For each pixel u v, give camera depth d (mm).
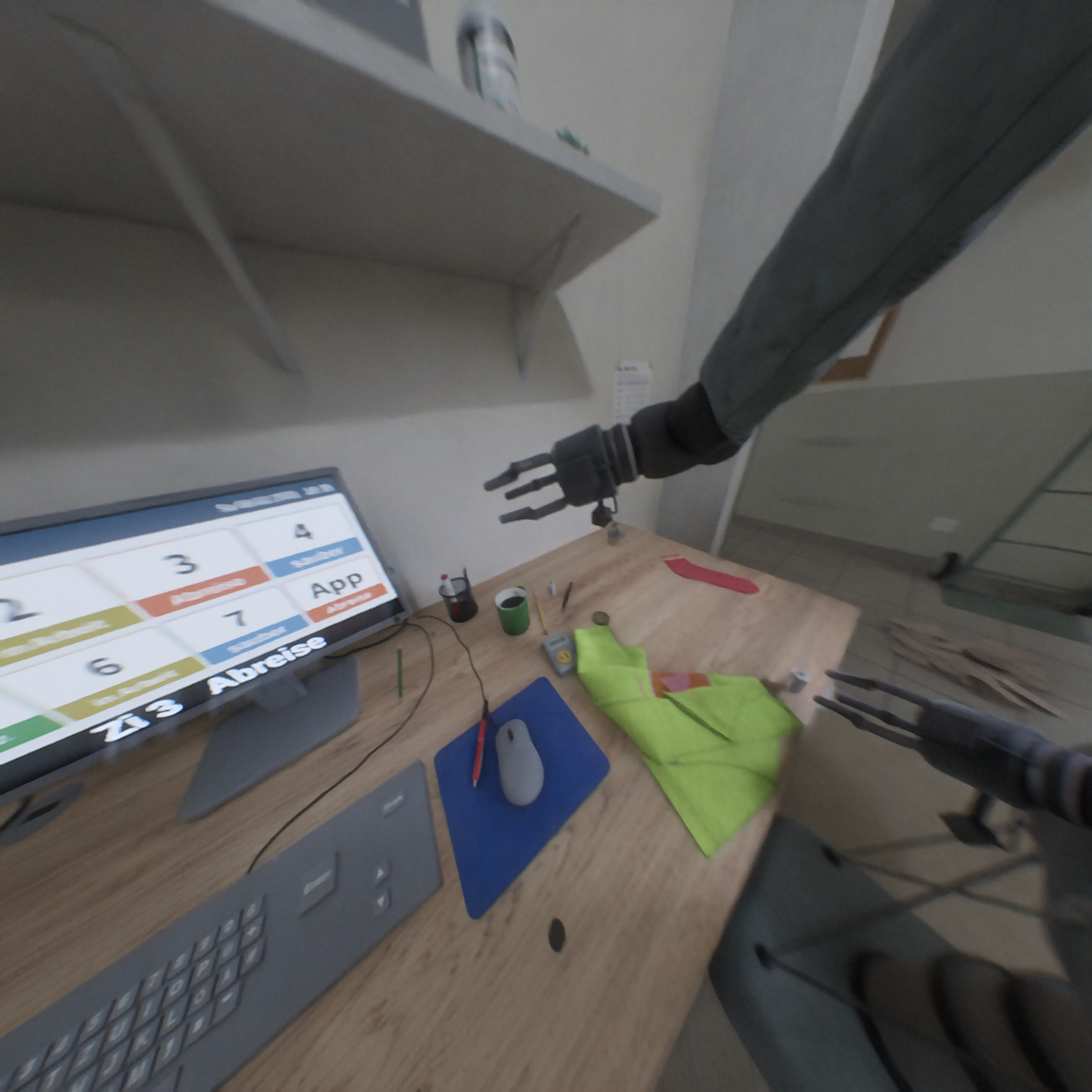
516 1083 192
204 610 337
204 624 341
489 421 641
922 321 1391
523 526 830
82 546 263
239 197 287
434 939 252
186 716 364
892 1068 386
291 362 405
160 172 250
